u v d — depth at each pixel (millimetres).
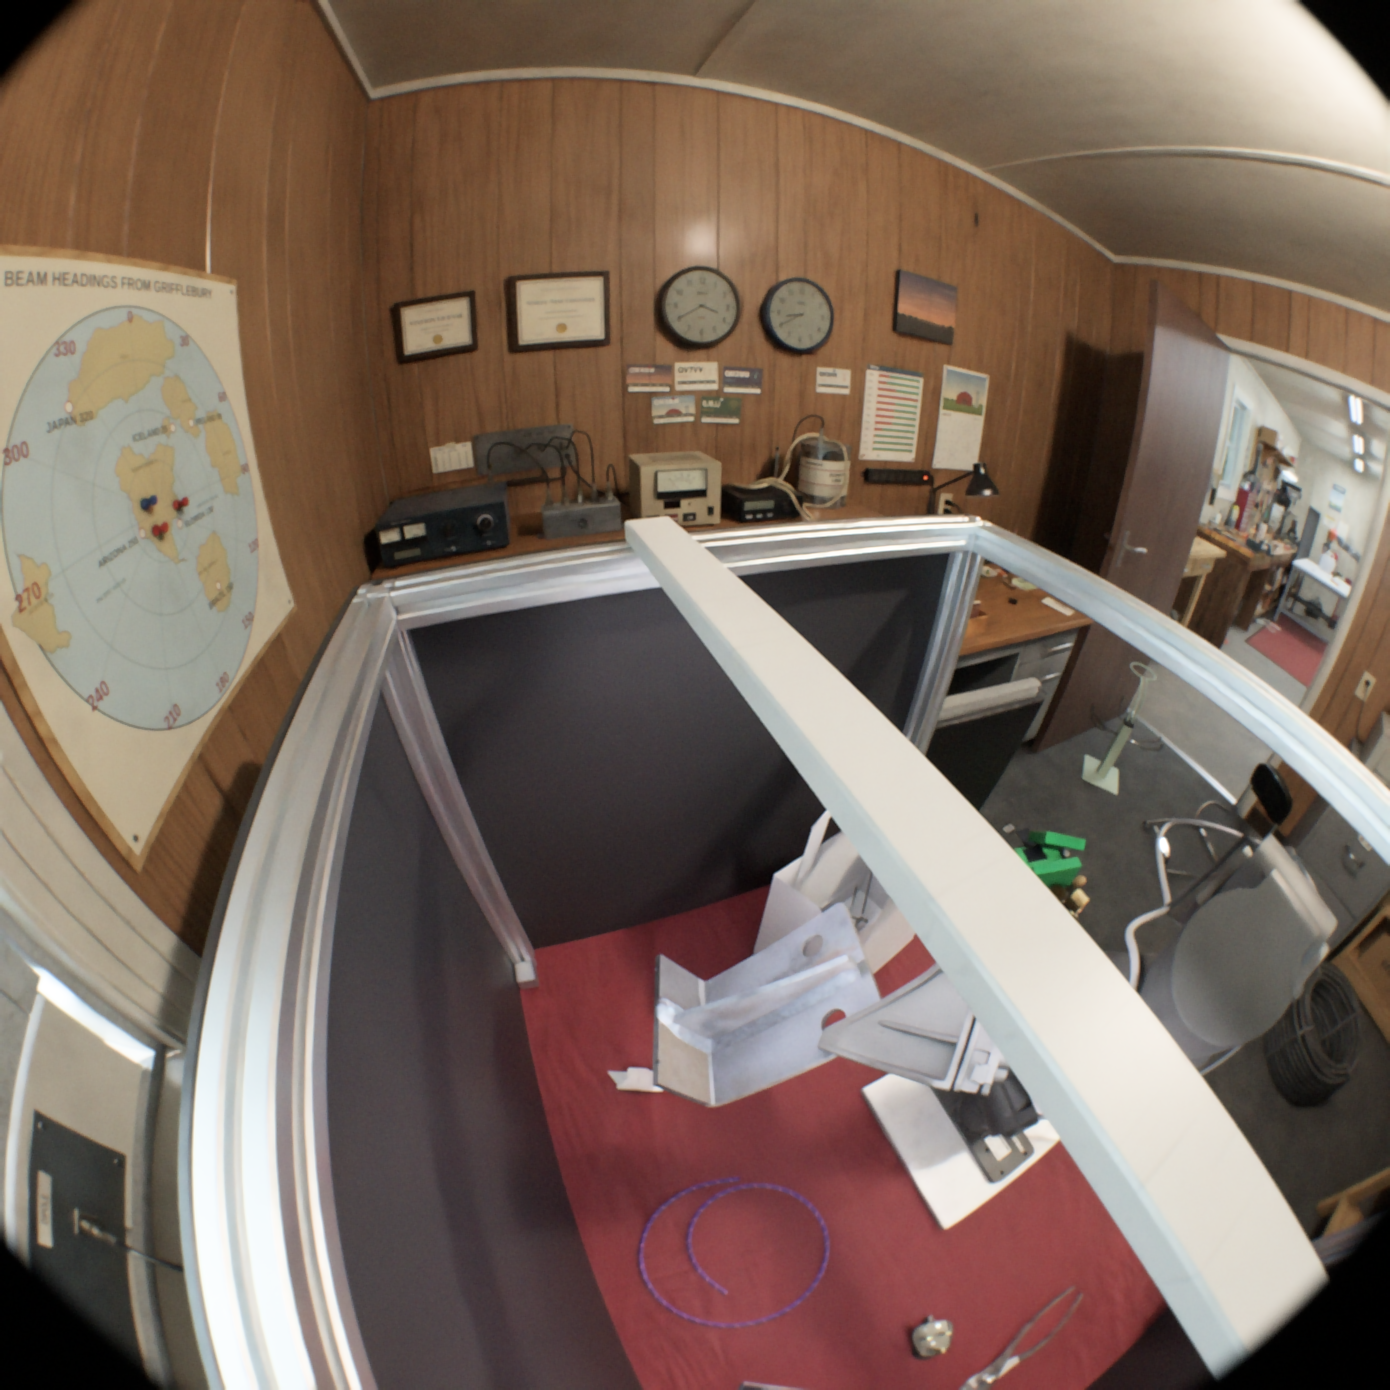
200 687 419
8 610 138
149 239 212
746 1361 158
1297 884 97
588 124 915
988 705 871
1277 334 810
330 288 786
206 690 431
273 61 231
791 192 1167
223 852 412
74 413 187
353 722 223
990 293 1496
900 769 152
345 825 176
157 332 280
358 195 816
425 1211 122
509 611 381
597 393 1384
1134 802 1629
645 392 1417
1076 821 1601
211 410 428
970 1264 216
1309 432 2823
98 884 195
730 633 227
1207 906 98
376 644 269
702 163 1063
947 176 1191
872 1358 137
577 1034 523
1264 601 3262
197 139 196
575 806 508
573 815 514
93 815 215
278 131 362
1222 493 2868
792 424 1608
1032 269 1466
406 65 574
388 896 261
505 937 546
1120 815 1584
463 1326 73
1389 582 577
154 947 238
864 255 1333
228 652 489
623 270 1205
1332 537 2463
